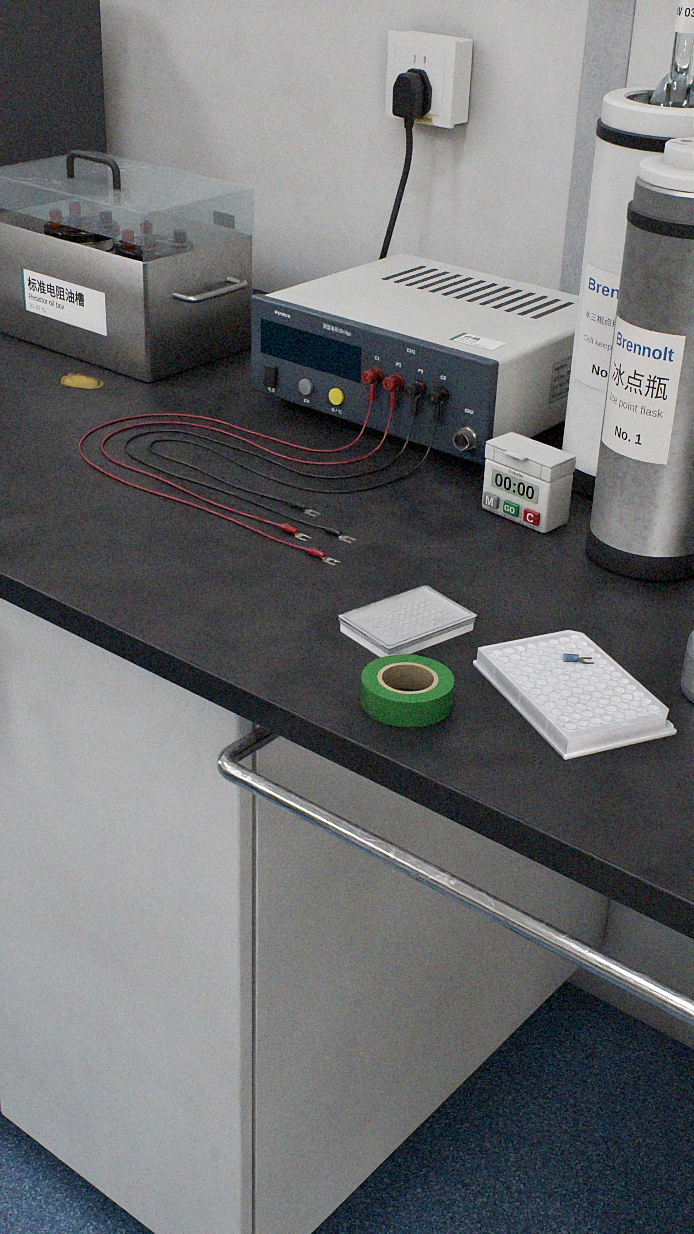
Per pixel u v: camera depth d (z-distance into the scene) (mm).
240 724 1081
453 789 910
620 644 1073
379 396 1375
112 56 1838
